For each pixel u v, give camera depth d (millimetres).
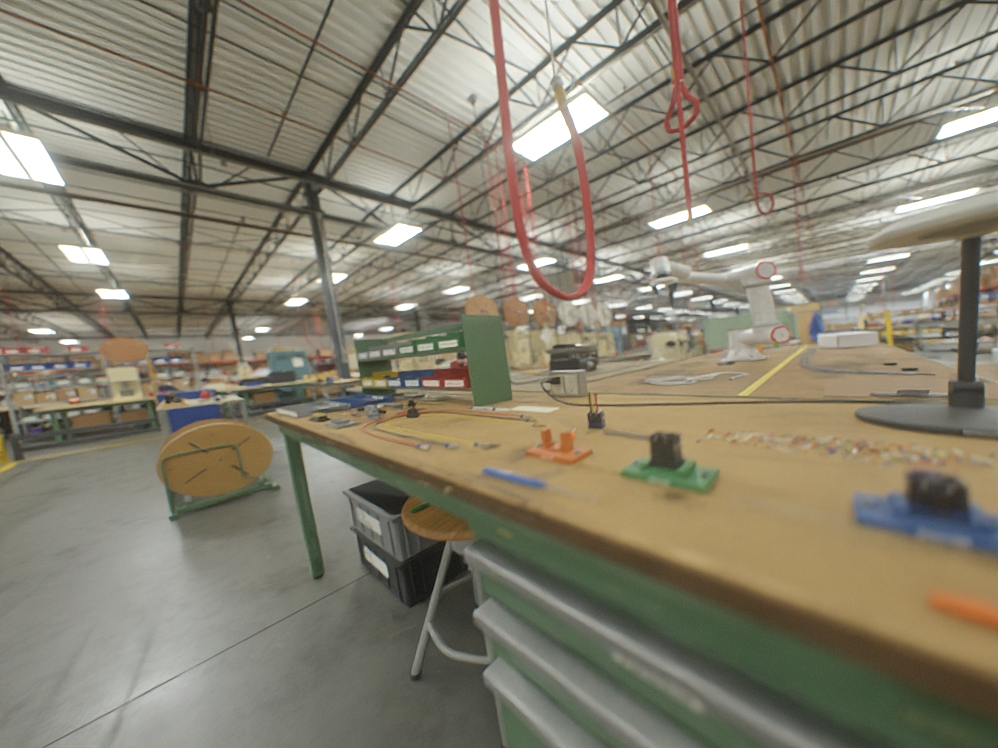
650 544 242
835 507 271
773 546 228
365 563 1311
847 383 819
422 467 462
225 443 2157
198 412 3647
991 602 170
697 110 1254
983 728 163
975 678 141
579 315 6236
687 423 576
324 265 6339
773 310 1618
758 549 227
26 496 2638
